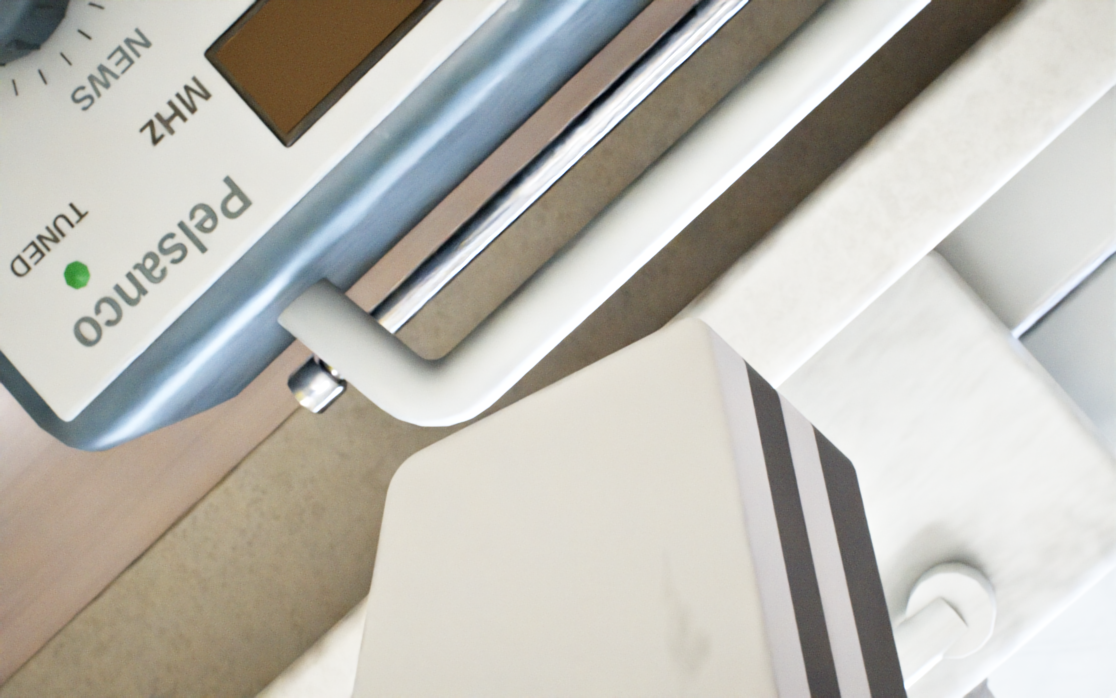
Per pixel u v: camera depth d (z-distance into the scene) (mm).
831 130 641
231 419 681
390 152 452
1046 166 708
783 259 532
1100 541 686
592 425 133
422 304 519
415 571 135
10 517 694
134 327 460
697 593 122
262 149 452
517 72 456
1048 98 520
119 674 684
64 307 462
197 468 683
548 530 131
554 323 474
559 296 472
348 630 555
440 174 487
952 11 633
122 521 688
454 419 483
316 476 671
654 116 648
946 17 634
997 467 681
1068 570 688
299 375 523
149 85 455
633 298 653
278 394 678
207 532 677
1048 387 679
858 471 687
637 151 650
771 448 130
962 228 713
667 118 648
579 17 457
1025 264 711
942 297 680
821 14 460
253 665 677
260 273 459
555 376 658
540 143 661
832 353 686
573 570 128
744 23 643
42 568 693
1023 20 521
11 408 691
